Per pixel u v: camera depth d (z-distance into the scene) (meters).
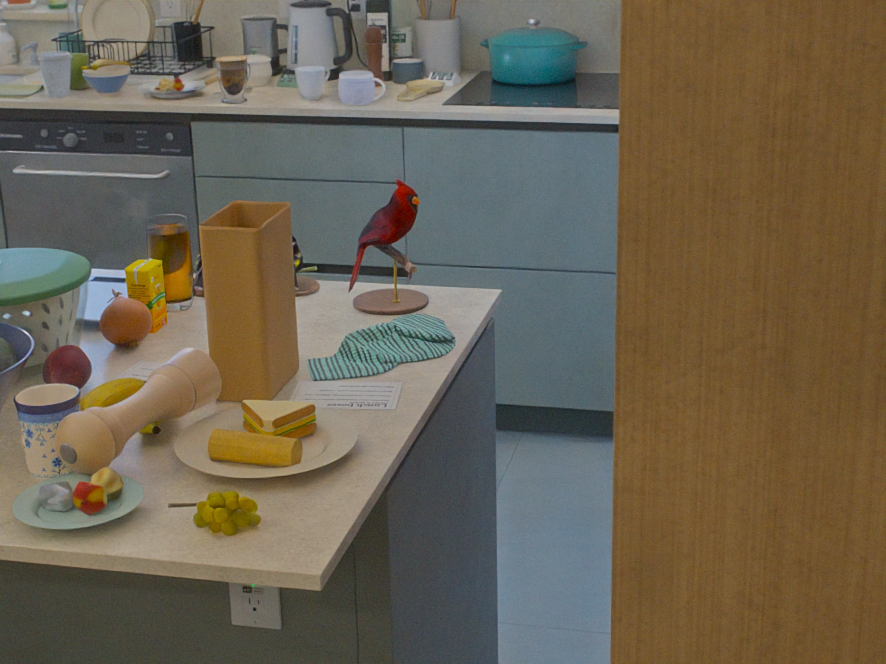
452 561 2.323
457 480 2.325
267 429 1.911
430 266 4.131
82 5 4.929
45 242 4.377
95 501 1.737
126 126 4.199
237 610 2.018
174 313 2.456
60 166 4.286
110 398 2.043
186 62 4.727
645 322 1.361
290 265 2.129
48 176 4.251
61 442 1.797
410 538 2.050
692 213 1.320
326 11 4.390
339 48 4.641
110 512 1.758
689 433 1.387
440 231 4.091
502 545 3.644
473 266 4.115
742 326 1.344
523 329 4.130
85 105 4.194
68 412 1.840
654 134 1.304
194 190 4.220
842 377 1.340
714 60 1.273
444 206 4.065
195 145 4.171
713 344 1.355
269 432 1.913
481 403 2.475
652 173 1.315
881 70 1.247
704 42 1.270
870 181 1.279
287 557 1.659
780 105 1.274
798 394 1.353
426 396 2.094
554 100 4.059
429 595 2.182
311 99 4.153
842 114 1.265
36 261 2.228
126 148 4.221
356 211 4.127
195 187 4.225
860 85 1.255
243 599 2.009
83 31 4.626
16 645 2.130
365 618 1.984
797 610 1.423
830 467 1.370
